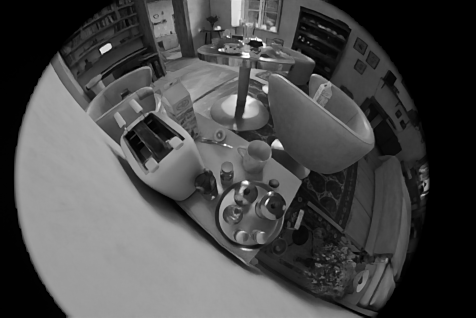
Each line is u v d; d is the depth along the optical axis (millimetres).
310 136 396
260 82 1458
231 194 411
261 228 367
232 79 1482
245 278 239
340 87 1185
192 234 301
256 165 368
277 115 508
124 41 711
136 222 133
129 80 579
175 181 266
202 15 1123
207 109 1201
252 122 1068
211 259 228
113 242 70
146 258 91
